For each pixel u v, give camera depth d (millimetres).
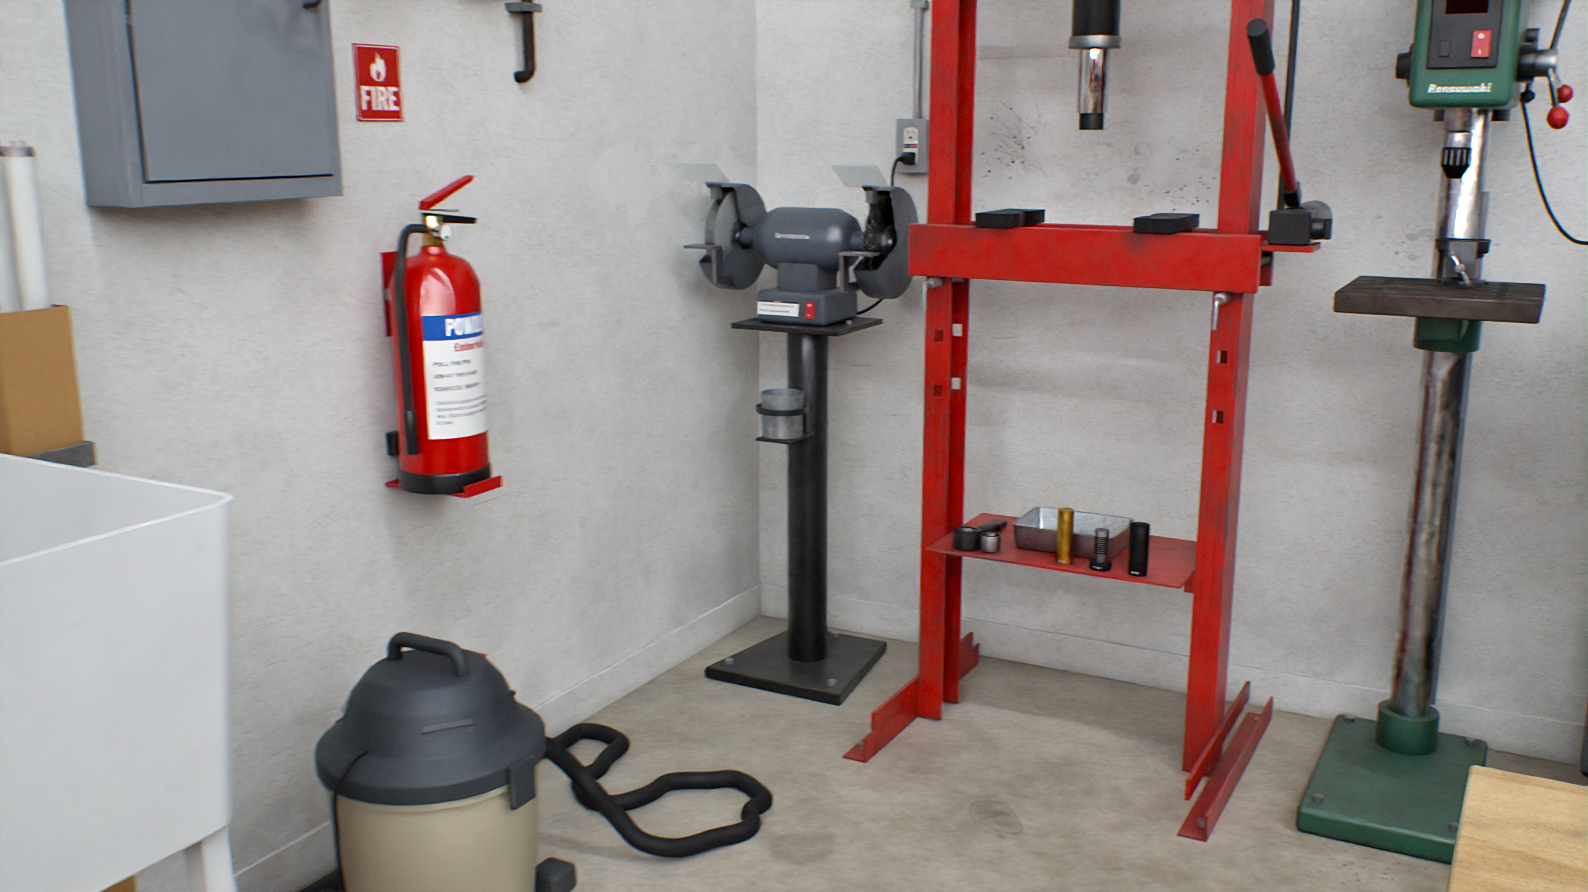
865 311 3156
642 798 2573
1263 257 2511
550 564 2821
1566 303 2615
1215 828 2505
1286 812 2564
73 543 1225
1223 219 2481
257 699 2201
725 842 2431
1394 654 2695
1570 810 1001
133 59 1816
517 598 2740
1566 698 2746
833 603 3492
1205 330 2939
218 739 1399
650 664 3165
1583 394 2630
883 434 3345
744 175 3318
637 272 2979
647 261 3007
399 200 2355
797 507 3128
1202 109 2856
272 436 2173
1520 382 2677
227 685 1401
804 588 3164
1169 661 3106
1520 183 2612
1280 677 2996
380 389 2362
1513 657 2777
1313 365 2850
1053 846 2443
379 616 2416
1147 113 2909
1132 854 2416
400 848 1937
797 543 3147
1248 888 2308
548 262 2716
